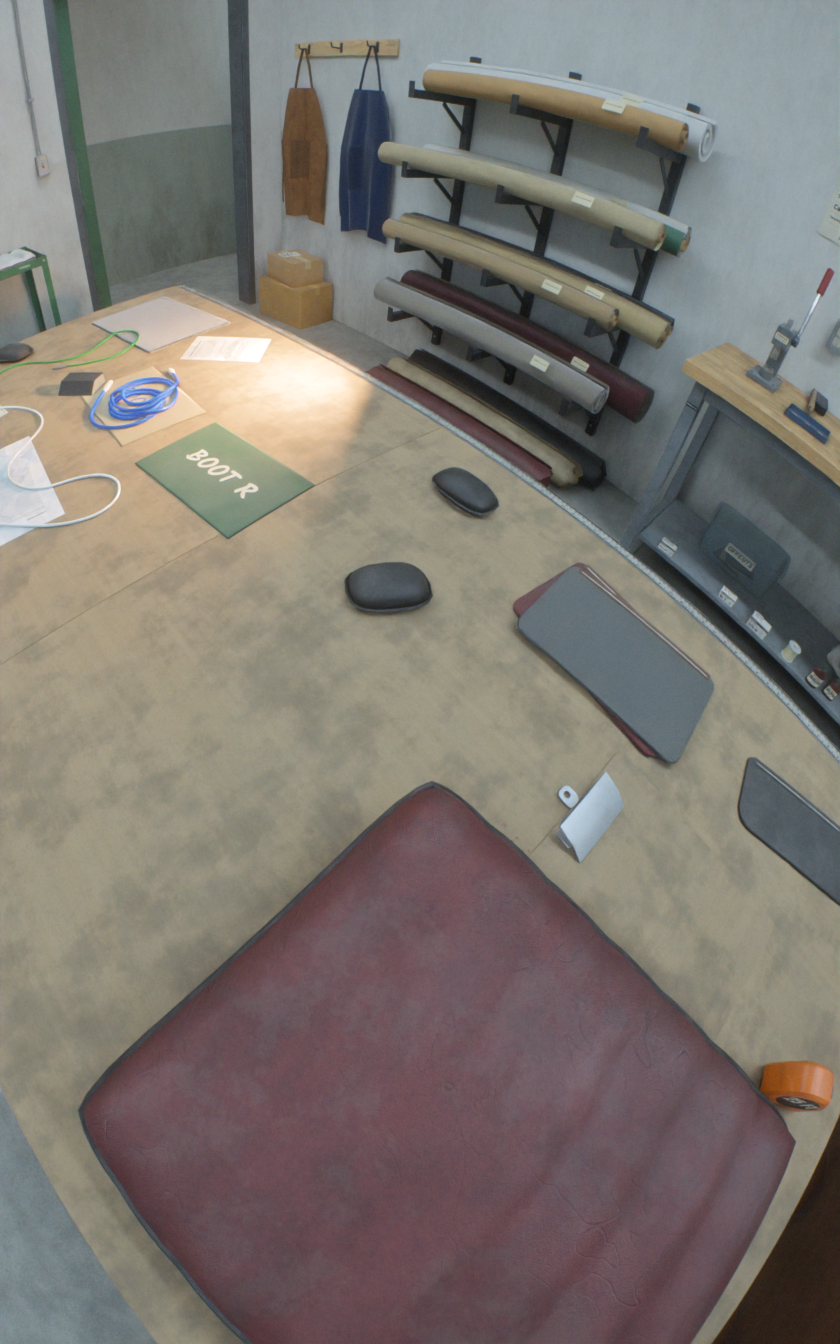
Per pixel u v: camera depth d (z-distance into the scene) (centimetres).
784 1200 33.5
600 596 78.1
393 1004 38.2
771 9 66.8
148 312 140.9
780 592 184.8
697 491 207.1
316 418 105.2
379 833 49.0
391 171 231.9
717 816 59.8
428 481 94.2
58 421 106.6
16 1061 44.7
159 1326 31.9
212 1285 27.6
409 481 93.9
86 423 105.5
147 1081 35.7
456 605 77.9
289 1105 34.3
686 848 57.4
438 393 264.2
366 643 73.7
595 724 67.3
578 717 67.9
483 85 144.3
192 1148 33.0
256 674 70.7
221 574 80.3
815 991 46.2
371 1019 37.7
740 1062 43.3
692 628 77.4
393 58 186.8
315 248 314.5
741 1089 33.2
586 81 136.1
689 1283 24.6
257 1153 32.4
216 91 320.0
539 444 236.2
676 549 193.8
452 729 66.7
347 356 306.2
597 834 58.2
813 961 48.2
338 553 83.1
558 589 78.4
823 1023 43.8
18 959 50.4
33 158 201.9
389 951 41.4
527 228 202.1
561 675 71.5
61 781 61.9
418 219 219.6
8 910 53.2
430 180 223.0
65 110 191.9
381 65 193.9
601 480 239.2
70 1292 81.8
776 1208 33.3
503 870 45.0
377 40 183.1
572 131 155.7
